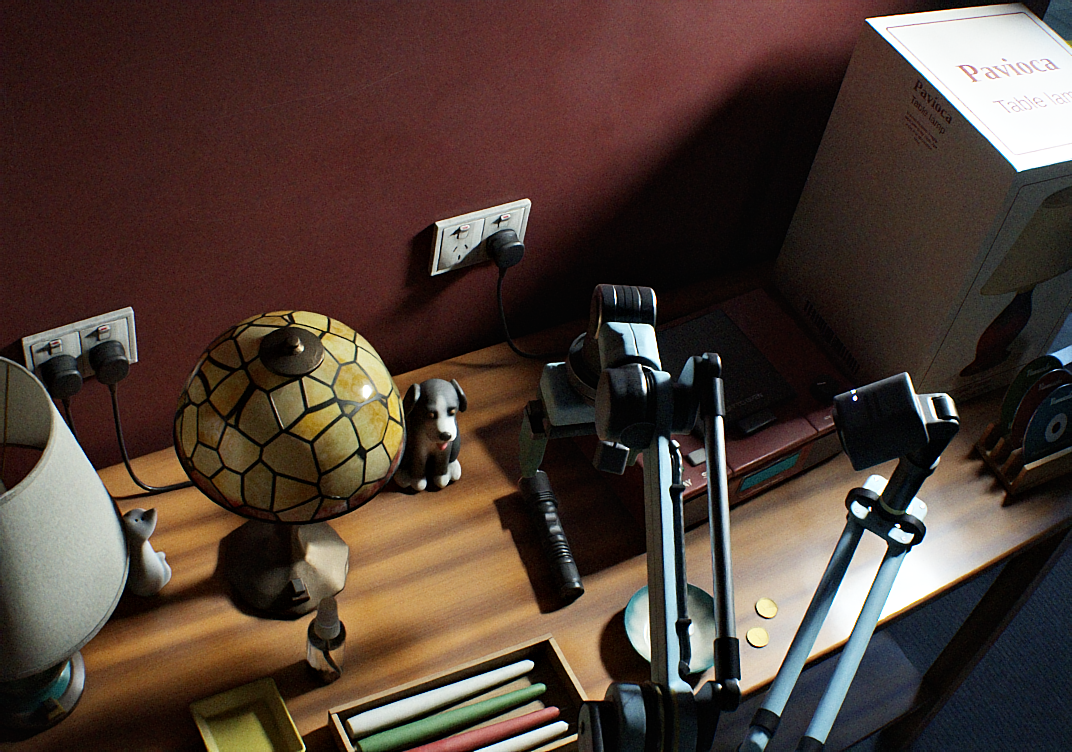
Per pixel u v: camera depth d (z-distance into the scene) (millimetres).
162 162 1157
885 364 1572
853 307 1601
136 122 1109
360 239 1368
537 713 1249
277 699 1215
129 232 1195
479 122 1334
